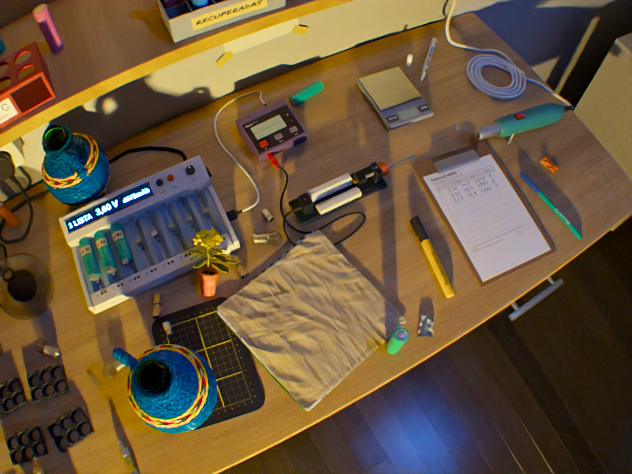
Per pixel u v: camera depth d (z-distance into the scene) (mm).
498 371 1425
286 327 703
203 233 690
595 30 1473
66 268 737
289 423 643
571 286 1558
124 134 849
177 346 582
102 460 603
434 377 1417
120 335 691
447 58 972
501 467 1285
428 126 883
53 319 696
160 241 743
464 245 769
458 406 1376
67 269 736
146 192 744
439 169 826
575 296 1541
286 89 916
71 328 692
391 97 887
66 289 721
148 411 535
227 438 630
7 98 421
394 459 1304
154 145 851
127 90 769
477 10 1070
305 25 861
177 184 755
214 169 829
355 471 1287
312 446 1319
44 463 591
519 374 1419
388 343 673
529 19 1213
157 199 746
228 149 848
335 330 702
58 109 465
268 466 1288
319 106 898
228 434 633
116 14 526
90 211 722
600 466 1267
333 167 835
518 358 1443
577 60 1610
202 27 498
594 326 1490
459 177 829
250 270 746
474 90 932
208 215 760
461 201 807
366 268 752
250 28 523
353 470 1288
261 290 728
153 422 538
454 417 1360
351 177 816
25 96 460
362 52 970
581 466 1272
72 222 714
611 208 816
